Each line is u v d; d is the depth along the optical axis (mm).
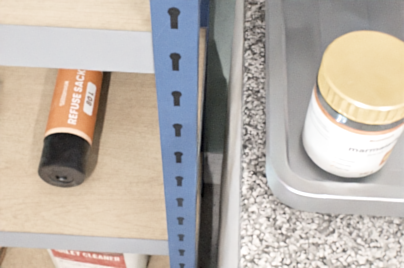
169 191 683
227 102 1181
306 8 556
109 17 482
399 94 385
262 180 460
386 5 561
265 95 505
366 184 425
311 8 556
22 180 852
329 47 406
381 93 385
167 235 784
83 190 846
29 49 494
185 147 604
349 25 545
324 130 421
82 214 825
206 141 1355
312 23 546
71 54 497
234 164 669
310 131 442
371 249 430
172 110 552
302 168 461
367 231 438
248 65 523
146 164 872
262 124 488
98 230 812
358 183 454
